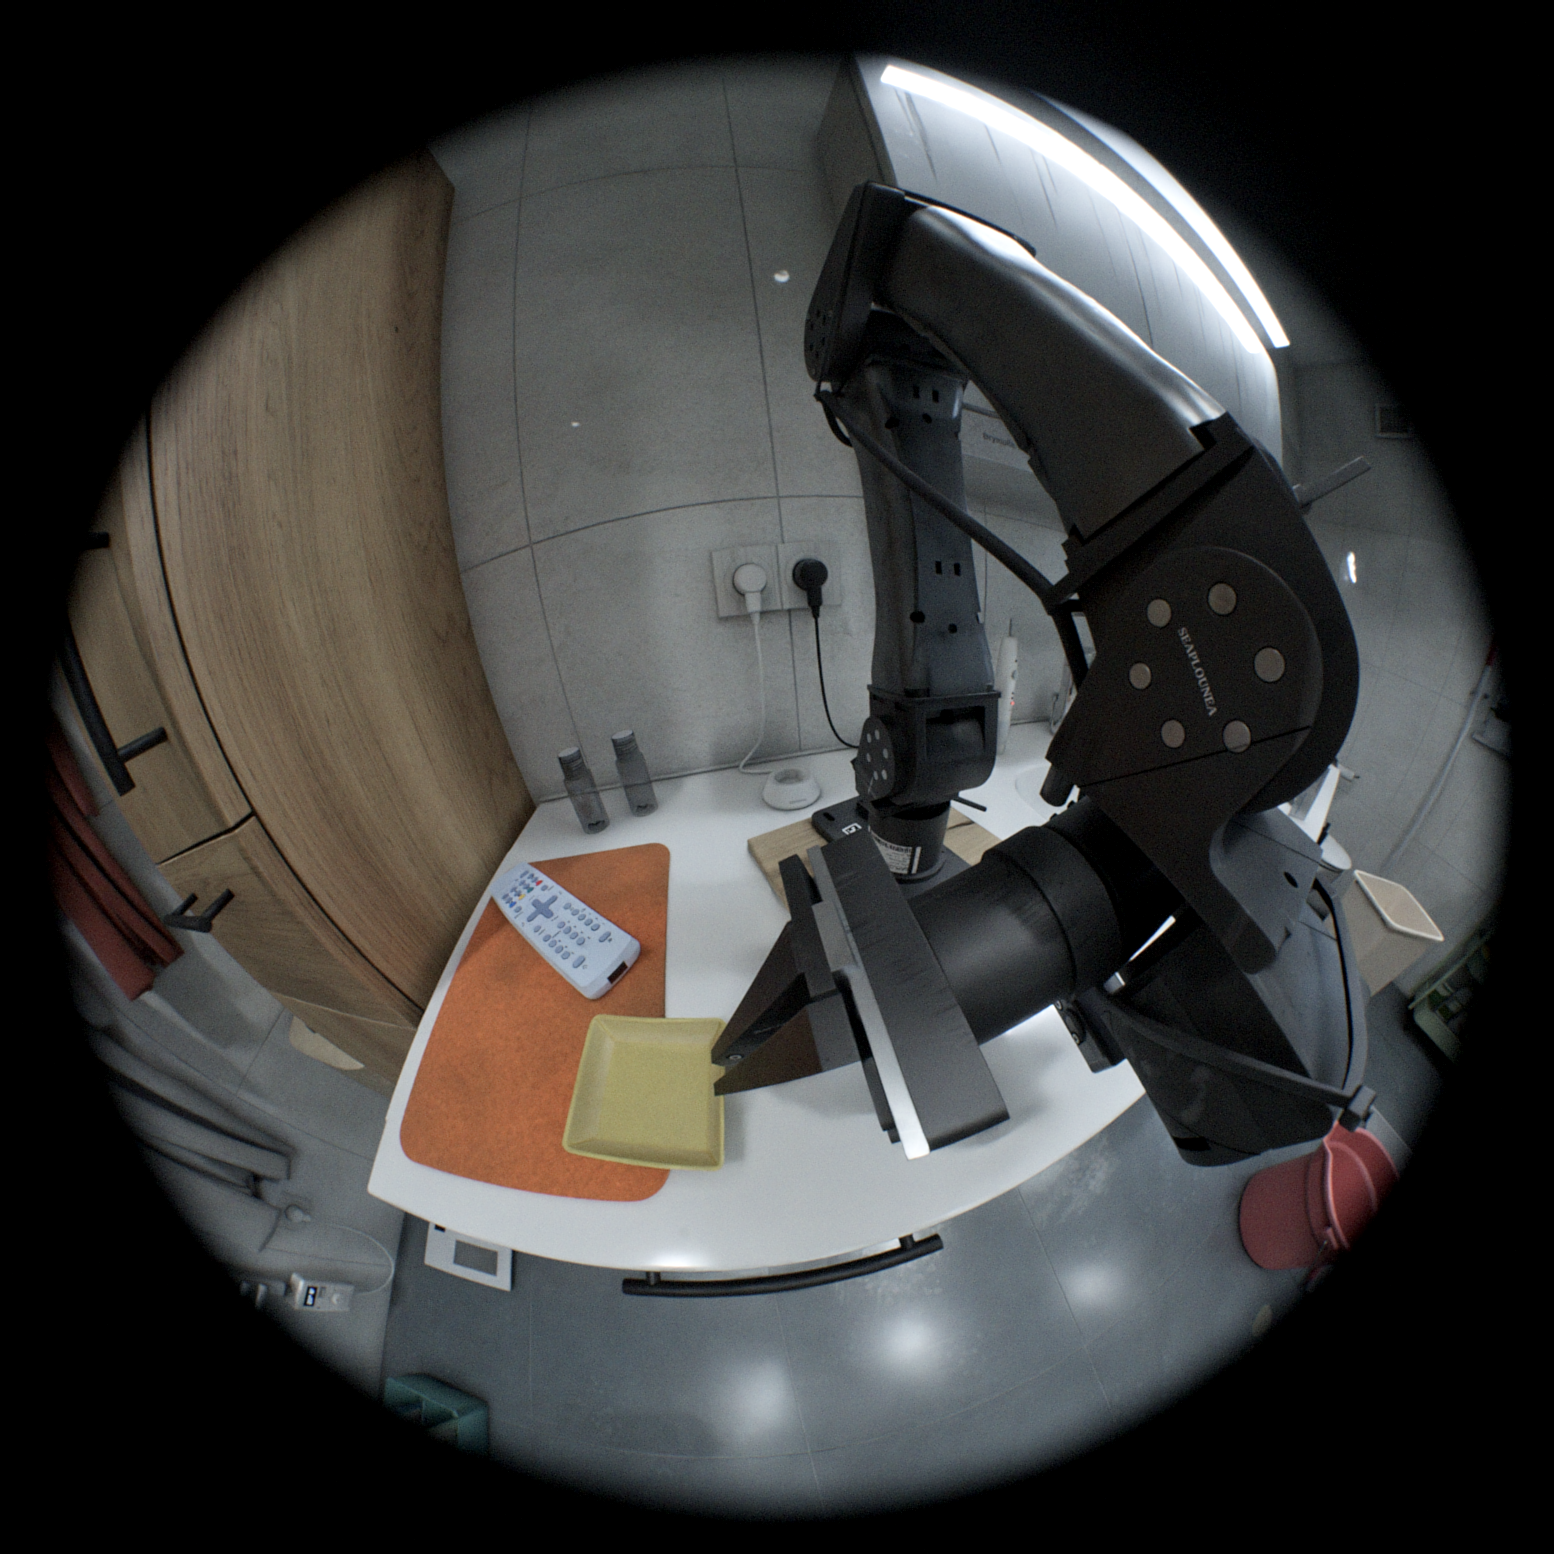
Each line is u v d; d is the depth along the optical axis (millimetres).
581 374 213
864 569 398
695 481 316
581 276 127
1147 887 69
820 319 95
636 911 280
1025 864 87
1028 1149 99
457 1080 136
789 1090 156
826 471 330
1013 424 65
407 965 186
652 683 427
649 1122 134
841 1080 158
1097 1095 108
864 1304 256
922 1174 105
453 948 248
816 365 122
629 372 226
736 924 266
